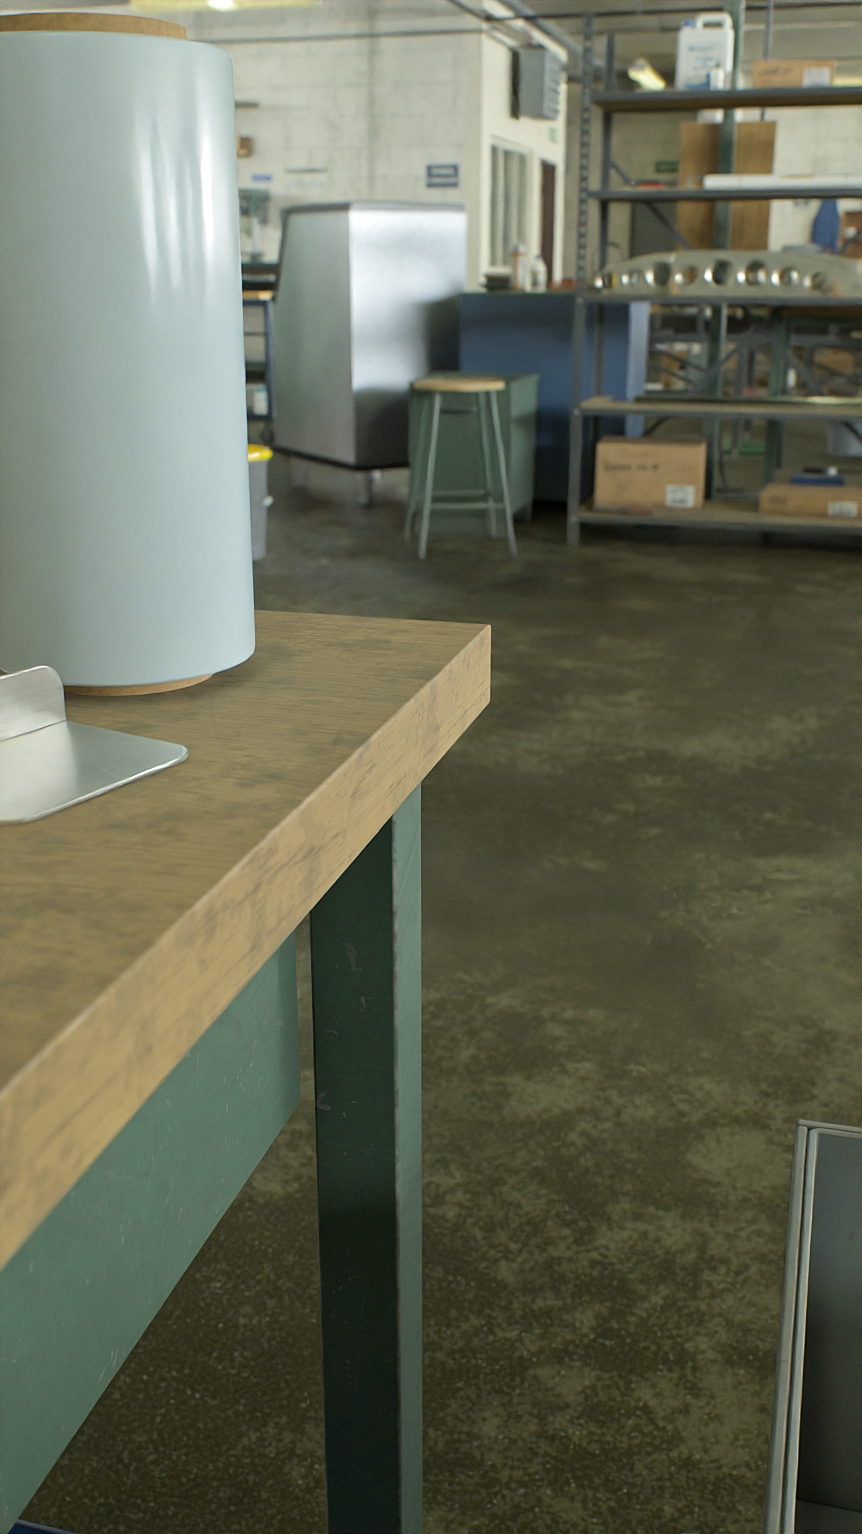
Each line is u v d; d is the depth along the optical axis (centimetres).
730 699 373.1
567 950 236.5
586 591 496.5
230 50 1312.2
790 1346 59.3
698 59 544.3
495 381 549.6
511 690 381.0
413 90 1281.8
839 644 427.1
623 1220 169.7
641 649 421.6
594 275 619.7
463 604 477.5
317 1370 146.7
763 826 288.7
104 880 42.5
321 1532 128.0
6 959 37.7
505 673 396.9
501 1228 168.3
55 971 37.1
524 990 223.5
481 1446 137.3
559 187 1611.5
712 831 286.2
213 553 59.4
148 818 47.3
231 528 60.2
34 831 46.2
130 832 46.1
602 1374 146.2
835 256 551.7
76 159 52.7
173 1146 59.8
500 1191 175.0
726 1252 164.2
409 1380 81.9
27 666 59.6
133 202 53.7
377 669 64.7
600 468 580.0
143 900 41.2
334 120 1307.1
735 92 514.2
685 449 570.9
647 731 347.5
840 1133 73.9
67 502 56.6
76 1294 52.6
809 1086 197.4
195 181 55.0
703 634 438.7
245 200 1304.0
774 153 630.9
